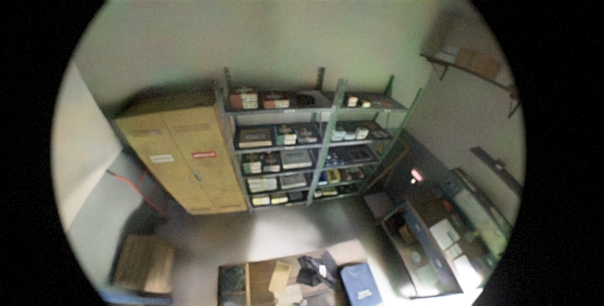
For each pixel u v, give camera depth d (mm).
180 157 1273
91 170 1015
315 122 1793
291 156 1801
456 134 1364
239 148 1361
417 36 1230
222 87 1343
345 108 1225
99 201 1061
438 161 1626
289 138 1403
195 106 1028
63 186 702
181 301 1251
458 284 809
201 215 2126
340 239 1978
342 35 1192
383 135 1649
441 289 1317
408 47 1314
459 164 1348
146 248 1241
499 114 876
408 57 1396
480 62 777
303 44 1209
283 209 2312
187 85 1252
